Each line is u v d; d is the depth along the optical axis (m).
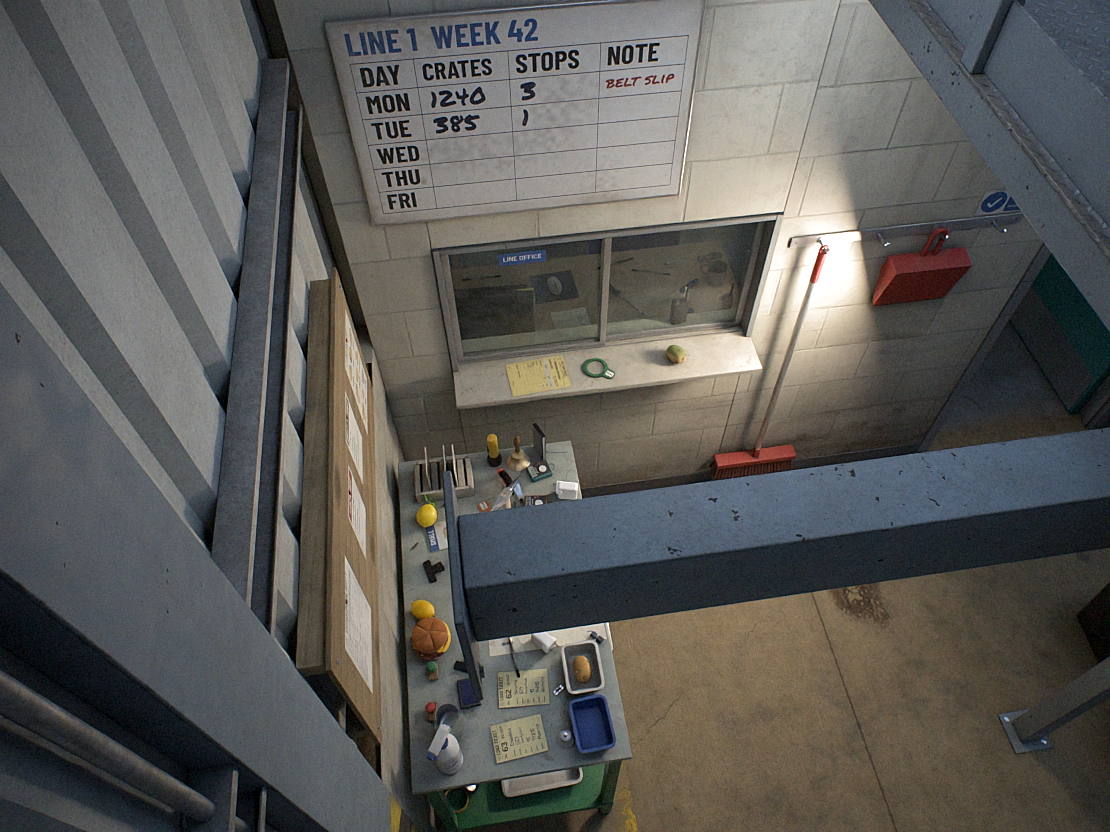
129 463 0.811
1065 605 3.514
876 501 0.913
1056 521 0.946
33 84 0.850
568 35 1.997
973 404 4.142
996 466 0.939
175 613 0.876
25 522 0.622
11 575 0.596
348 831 1.536
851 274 2.869
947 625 3.463
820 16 2.076
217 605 1.003
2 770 0.662
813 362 3.248
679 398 3.304
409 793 2.369
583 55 2.045
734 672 3.348
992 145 1.238
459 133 2.167
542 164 2.285
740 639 3.429
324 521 1.740
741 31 2.076
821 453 3.828
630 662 3.373
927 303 3.062
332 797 1.448
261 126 1.789
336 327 2.053
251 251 1.558
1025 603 3.520
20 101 0.820
